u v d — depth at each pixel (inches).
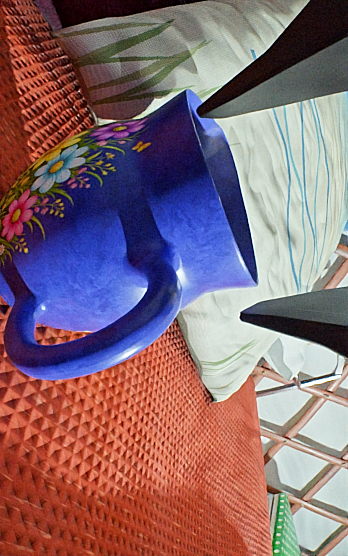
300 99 3.80
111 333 3.82
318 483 62.43
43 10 11.15
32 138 9.36
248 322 4.03
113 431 8.83
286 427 64.32
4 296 6.58
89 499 7.03
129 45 7.83
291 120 11.91
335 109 14.87
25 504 5.47
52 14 11.12
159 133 4.87
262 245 12.97
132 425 9.85
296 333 3.53
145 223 4.90
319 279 54.14
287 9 10.90
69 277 5.25
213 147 8.05
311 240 16.01
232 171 8.25
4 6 9.57
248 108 3.81
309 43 2.58
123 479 8.58
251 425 25.03
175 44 8.21
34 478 5.89
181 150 4.59
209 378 17.19
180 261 5.16
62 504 6.26
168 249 4.97
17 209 5.47
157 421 11.63
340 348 3.16
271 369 61.55
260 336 16.42
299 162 13.14
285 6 10.91
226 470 17.52
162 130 4.85
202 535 12.56
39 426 6.52
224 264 5.05
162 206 4.81
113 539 7.33
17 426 6.00
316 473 63.83
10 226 5.54
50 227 5.09
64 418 7.28
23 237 5.35
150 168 4.83
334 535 62.99
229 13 9.73
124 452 9.01
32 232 5.25
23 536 5.13
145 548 8.51
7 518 5.01
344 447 61.35
